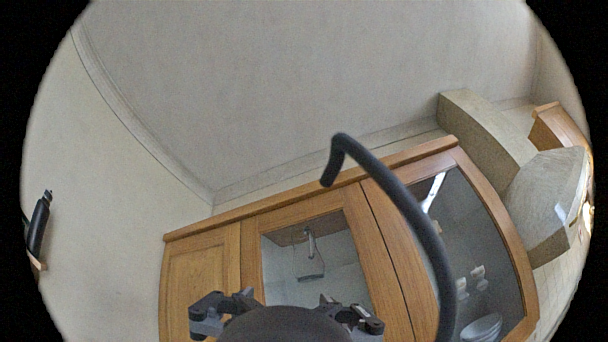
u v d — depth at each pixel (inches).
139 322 13.15
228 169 41.14
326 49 23.85
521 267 7.23
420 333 9.62
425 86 30.35
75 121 8.45
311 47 23.31
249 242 21.10
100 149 15.35
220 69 23.17
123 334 8.70
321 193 22.15
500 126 19.80
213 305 3.98
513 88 25.62
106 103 15.64
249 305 4.16
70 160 8.38
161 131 28.36
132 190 22.40
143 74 17.88
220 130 32.58
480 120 22.56
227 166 40.34
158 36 13.94
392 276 13.86
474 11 11.00
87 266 8.62
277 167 43.39
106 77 13.03
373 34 21.68
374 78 28.93
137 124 24.19
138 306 14.84
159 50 16.09
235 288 17.79
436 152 19.58
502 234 10.66
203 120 29.80
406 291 12.54
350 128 38.05
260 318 2.27
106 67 11.62
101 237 13.25
